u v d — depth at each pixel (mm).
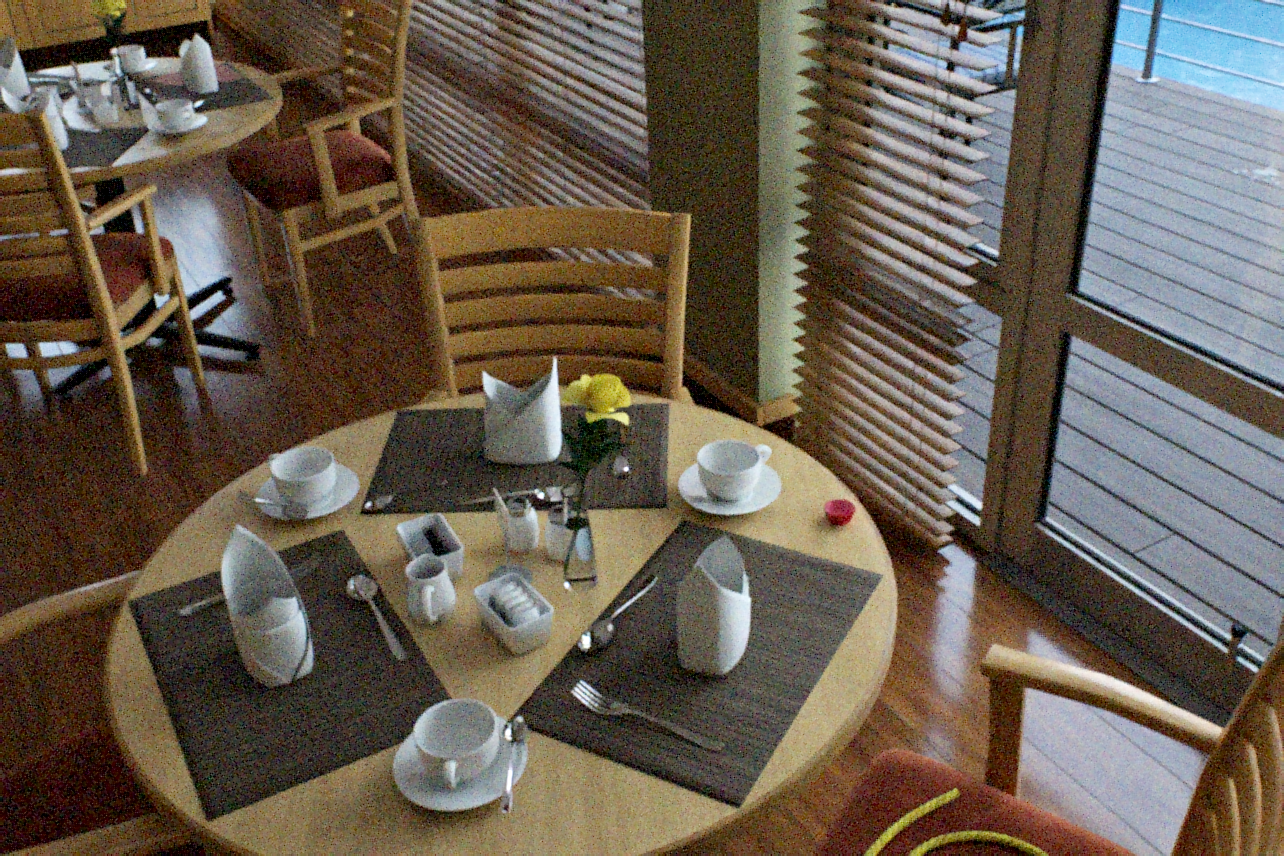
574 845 1387
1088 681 1649
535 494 1924
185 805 1462
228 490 1999
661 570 1779
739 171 3025
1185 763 2401
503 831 1408
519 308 2329
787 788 1446
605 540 1845
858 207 2852
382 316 4126
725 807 1422
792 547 1811
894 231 2736
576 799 1441
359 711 1574
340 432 2130
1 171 3275
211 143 3409
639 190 3702
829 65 2738
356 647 1673
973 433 3385
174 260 3571
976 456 3302
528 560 1814
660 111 3260
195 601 1770
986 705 2548
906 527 2999
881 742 2477
